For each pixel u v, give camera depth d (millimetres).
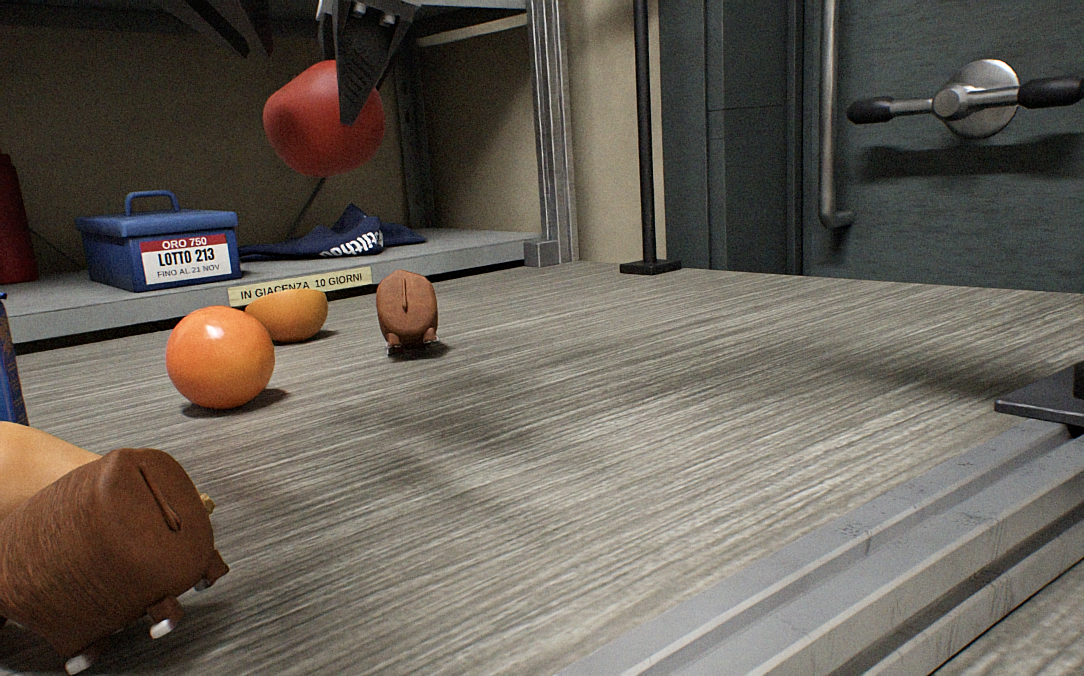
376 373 791
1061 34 1080
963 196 1188
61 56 1407
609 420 614
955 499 371
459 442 591
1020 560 360
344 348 902
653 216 1233
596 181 1462
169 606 352
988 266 1180
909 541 325
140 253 1132
